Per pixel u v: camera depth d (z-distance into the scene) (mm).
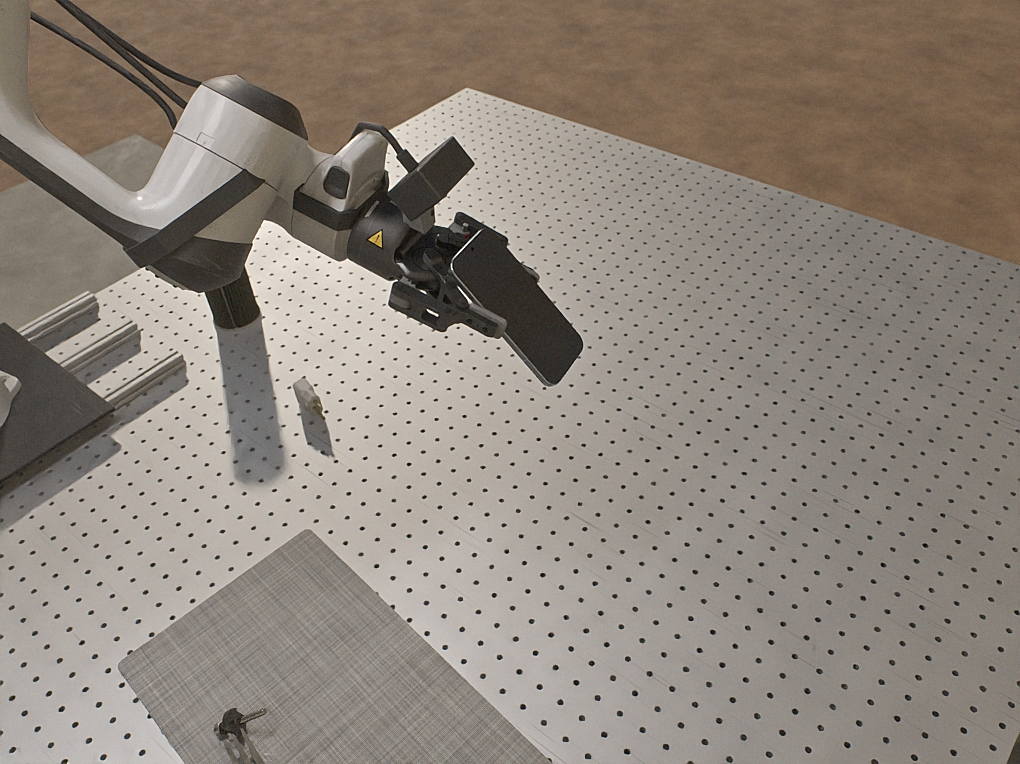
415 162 731
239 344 1216
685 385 1107
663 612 870
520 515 969
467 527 960
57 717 822
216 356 1199
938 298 1208
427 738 787
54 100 3717
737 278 1266
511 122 1664
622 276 1284
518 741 780
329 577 920
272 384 1151
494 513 973
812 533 930
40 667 862
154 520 992
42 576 943
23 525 996
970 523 928
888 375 1101
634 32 3921
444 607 887
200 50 4039
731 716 788
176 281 710
